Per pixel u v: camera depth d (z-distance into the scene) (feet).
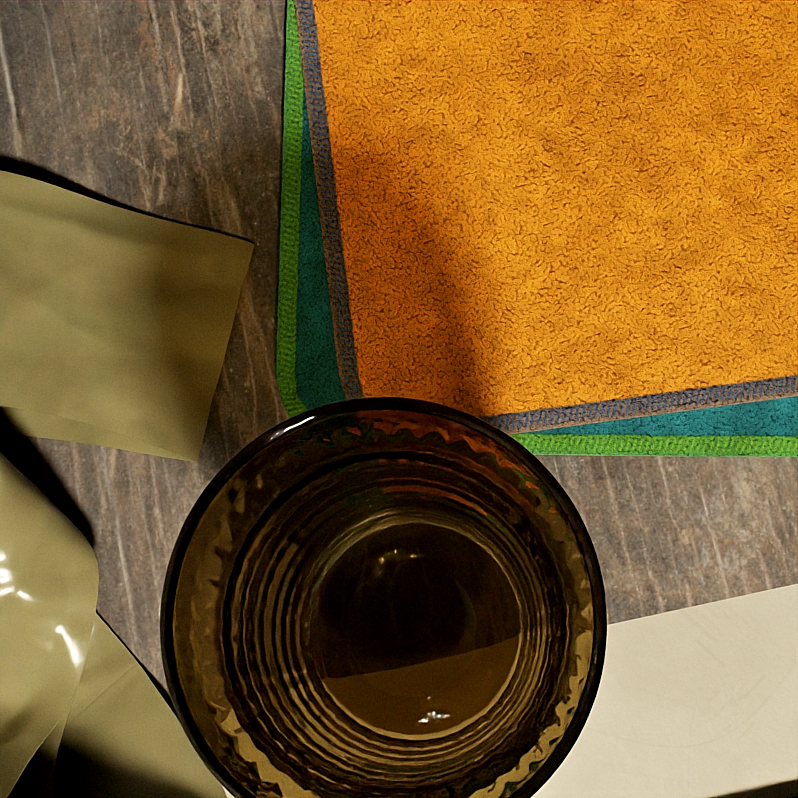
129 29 1.357
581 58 1.297
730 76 1.285
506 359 1.255
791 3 1.293
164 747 1.221
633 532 1.249
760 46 1.288
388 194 1.287
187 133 1.336
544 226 1.273
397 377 1.258
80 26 1.361
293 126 1.310
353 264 1.278
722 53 1.289
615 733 1.224
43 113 1.349
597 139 1.283
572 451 1.245
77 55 1.356
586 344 1.253
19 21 1.366
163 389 1.272
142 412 1.260
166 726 1.225
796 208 1.261
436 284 1.270
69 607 1.213
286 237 1.294
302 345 1.276
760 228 1.260
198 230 1.314
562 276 1.264
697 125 1.279
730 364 1.242
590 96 1.290
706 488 1.252
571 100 1.291
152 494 1.282
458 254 1.273
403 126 1.296
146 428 1.258
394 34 1.312
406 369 1.259
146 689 1.242
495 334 1.259
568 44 1.300
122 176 1.333
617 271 1.262
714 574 1.239
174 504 1.279
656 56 1.292
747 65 1.286
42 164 1.340
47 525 1.204
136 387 1.264
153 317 1.287
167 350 1.282
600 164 1.279
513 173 1.283
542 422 1.244
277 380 1.274
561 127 1.287
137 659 1.258
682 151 1.276
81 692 1.252
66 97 1.350
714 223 1.263
